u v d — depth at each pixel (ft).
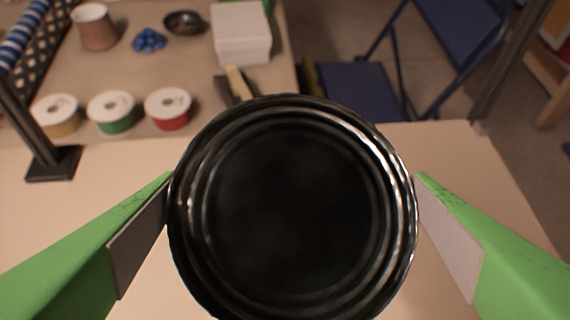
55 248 0.272
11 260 1.356
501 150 5.363
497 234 0.292
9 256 1.366
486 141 1.804
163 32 2.978
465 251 0.301
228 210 0.403
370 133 0.444
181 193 0.398
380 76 3.991
